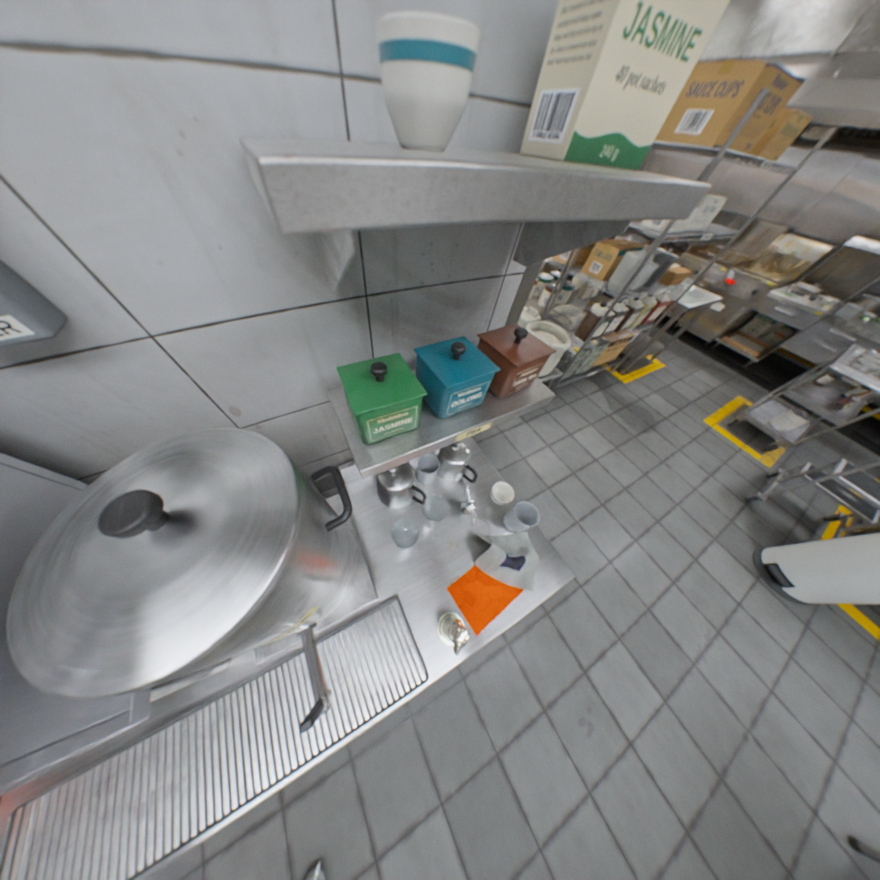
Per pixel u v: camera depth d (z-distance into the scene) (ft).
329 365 1.412
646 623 4.145
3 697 0.647
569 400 7.543
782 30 6.425
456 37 0.411
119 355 0.906
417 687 1.551
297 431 1.713
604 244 5.019
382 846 2.666
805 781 3.054
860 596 3.679
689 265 9.468
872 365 5.009
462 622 1.831
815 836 2.771
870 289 7.361
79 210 0.616
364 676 1.568
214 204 0.728
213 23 0.505
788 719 3.433
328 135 0.723
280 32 0.551
